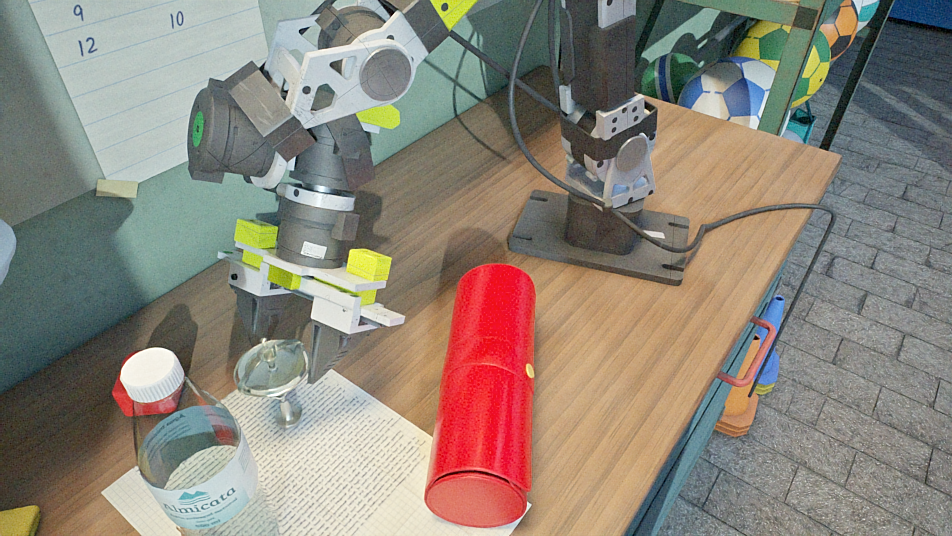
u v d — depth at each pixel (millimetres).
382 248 773
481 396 504
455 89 1008
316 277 527
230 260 578
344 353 533
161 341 655
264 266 542
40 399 599
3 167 532
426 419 586
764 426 1532
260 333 562
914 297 1885
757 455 1471
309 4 715
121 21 559
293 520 511
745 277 740
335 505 521
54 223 585
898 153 2507
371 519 512
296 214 508
